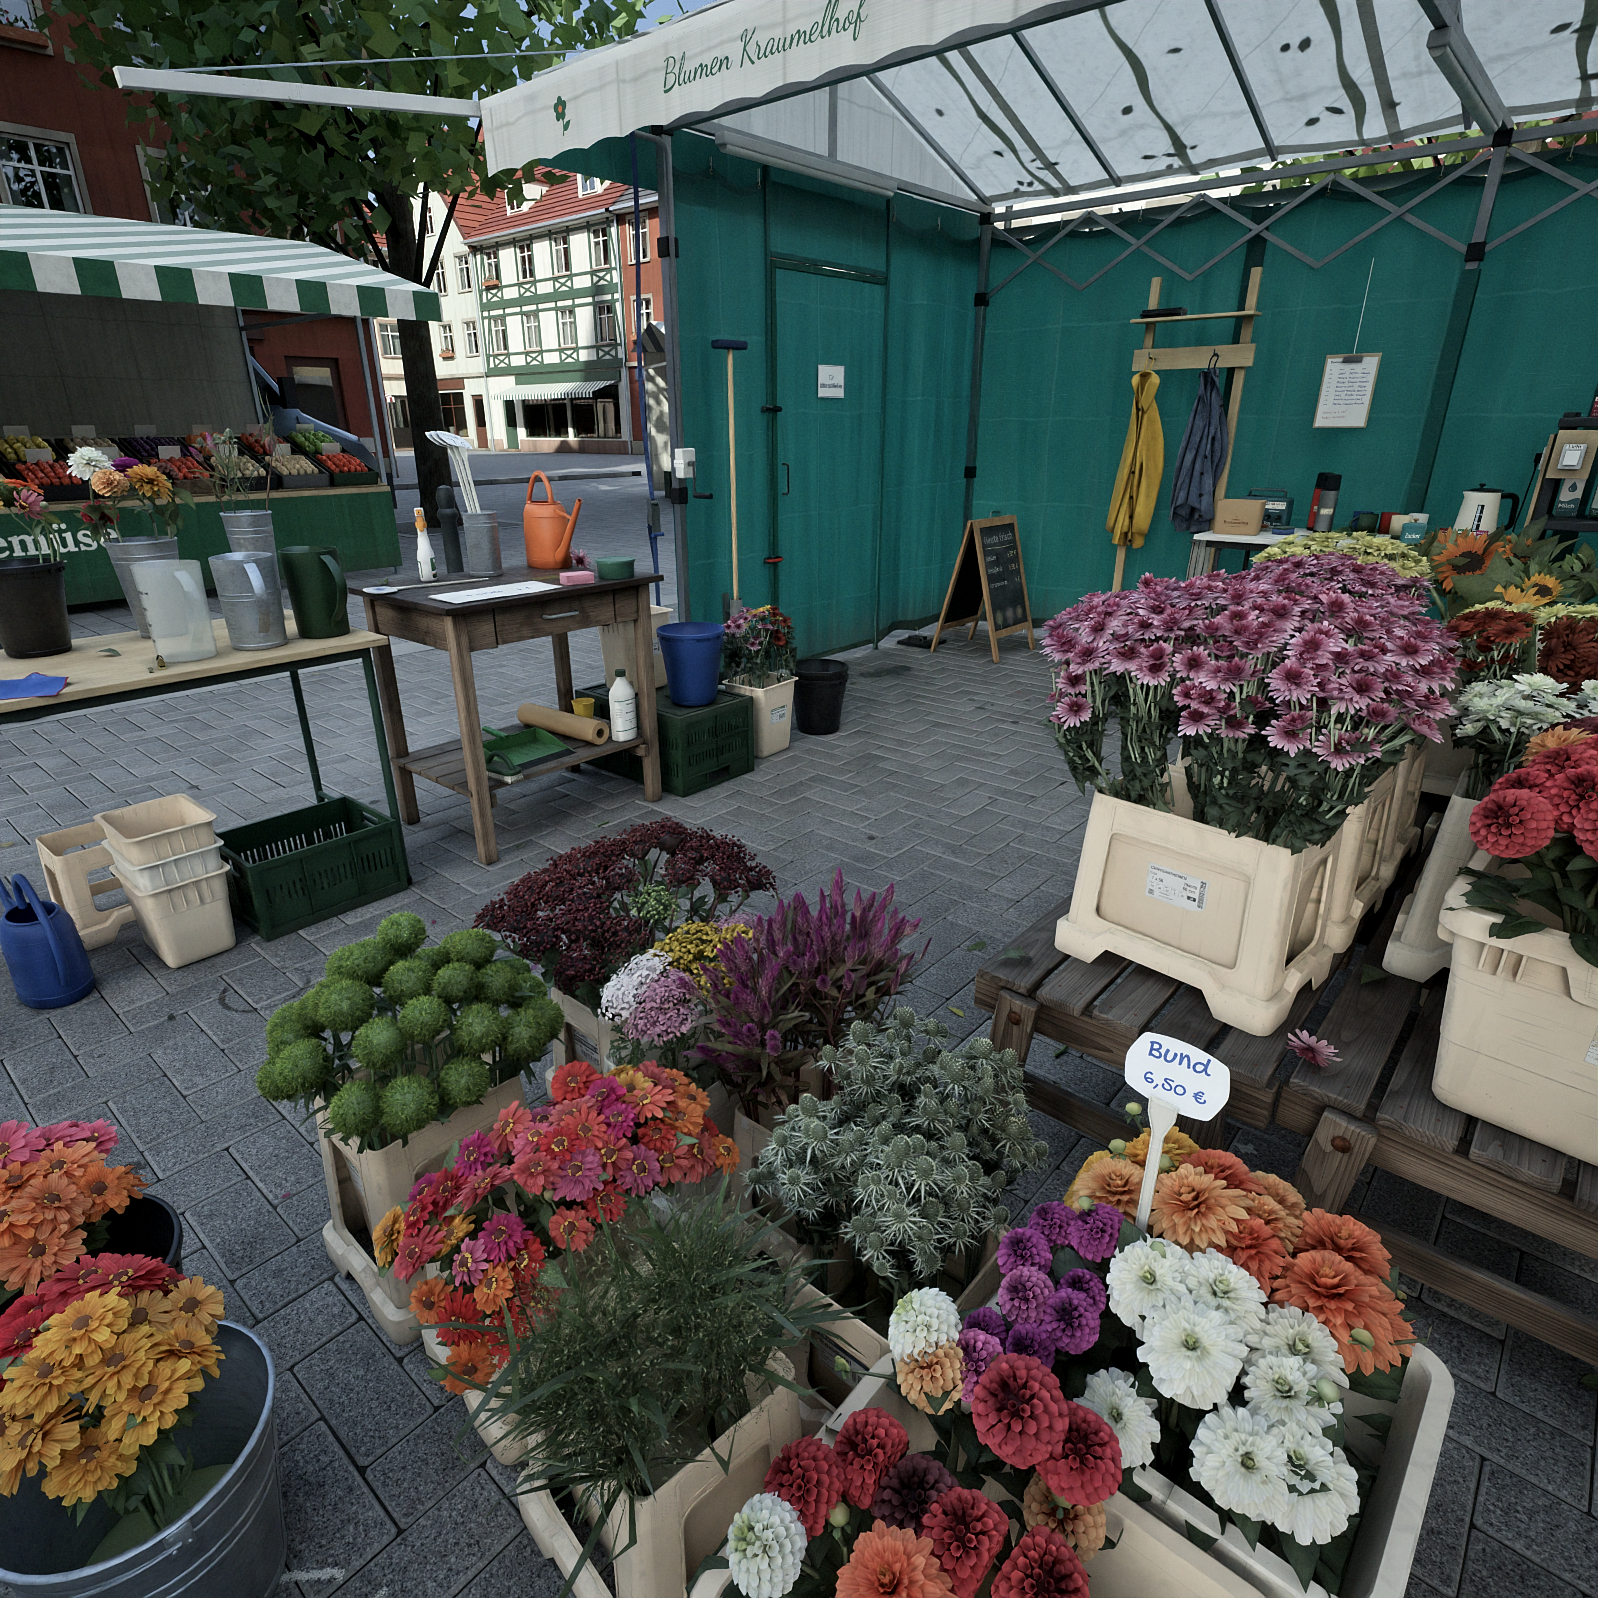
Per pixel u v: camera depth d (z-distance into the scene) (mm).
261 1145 1773
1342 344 4445
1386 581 1861
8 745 4013
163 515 2408
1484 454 4203
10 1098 1901
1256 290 4473
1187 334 4844
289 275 6541
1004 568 5305
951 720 4256
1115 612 1430
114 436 8671
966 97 4403
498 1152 1145
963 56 4144
